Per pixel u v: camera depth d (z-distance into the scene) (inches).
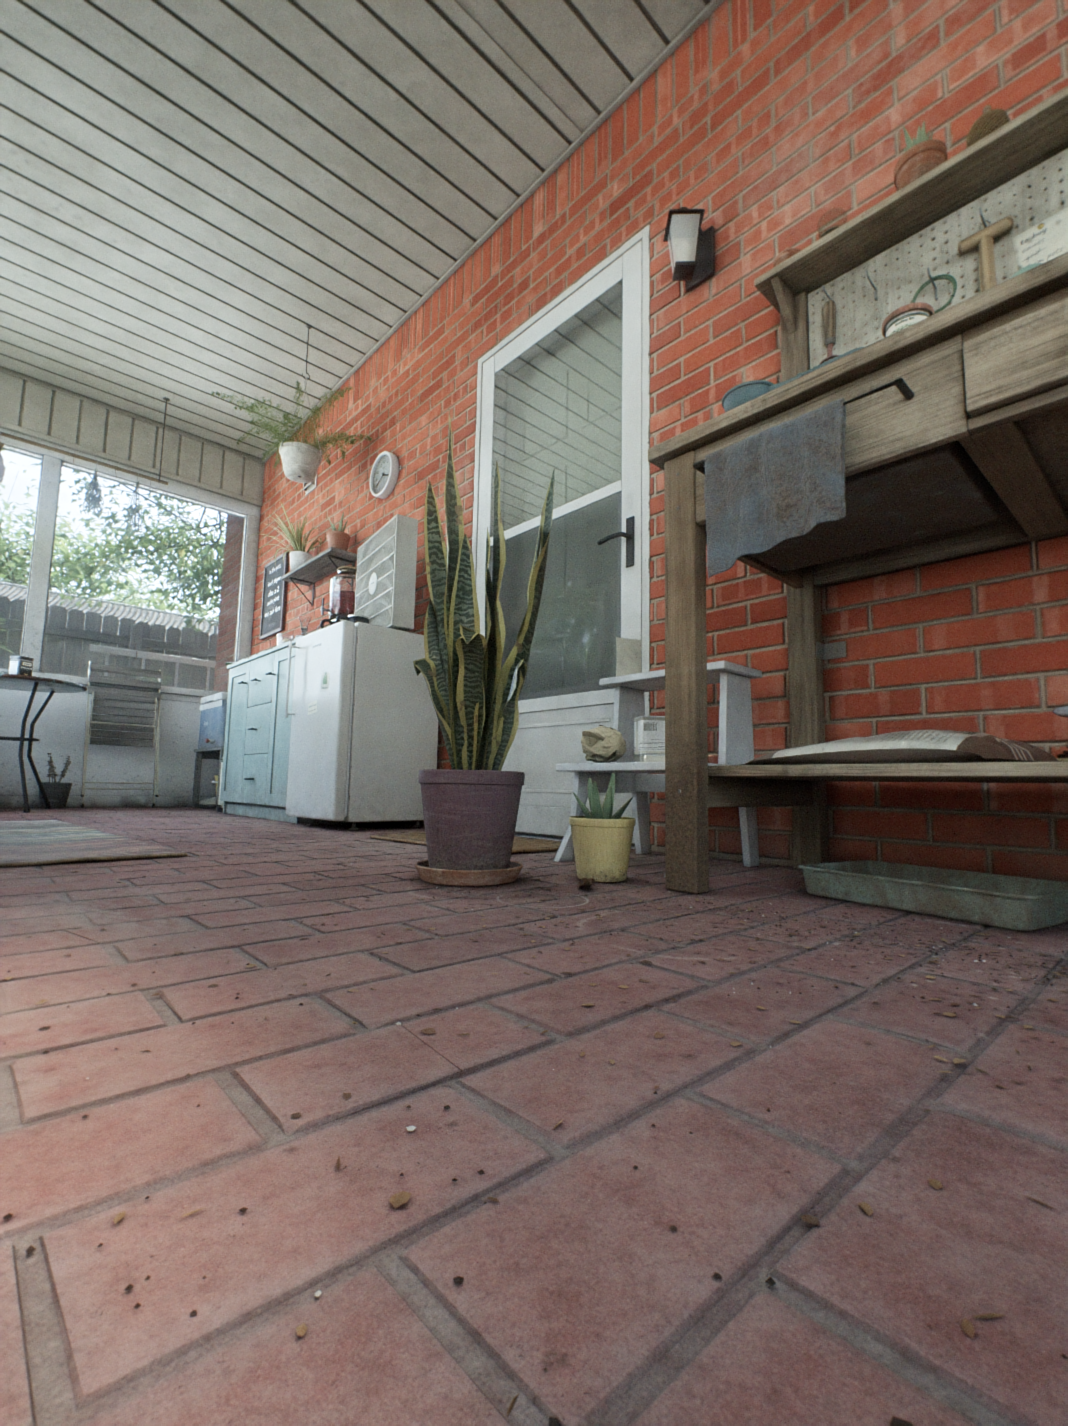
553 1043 18.57
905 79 61.32
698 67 80.70
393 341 137.35
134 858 57.86
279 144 97.69
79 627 238.73
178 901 38.54
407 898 41.19
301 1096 14.92
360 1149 12.88
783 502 39.97
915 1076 16.76
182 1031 18.66
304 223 111.53
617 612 83.48
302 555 152.53
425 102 91.24
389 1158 12.60
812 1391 7.85
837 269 62.34
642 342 83.68
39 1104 14.36
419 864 50.62
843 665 60.96
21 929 30.77
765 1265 10.04
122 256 119.26
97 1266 9.65
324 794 98.07
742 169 74.42
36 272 123.94
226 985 22.92
